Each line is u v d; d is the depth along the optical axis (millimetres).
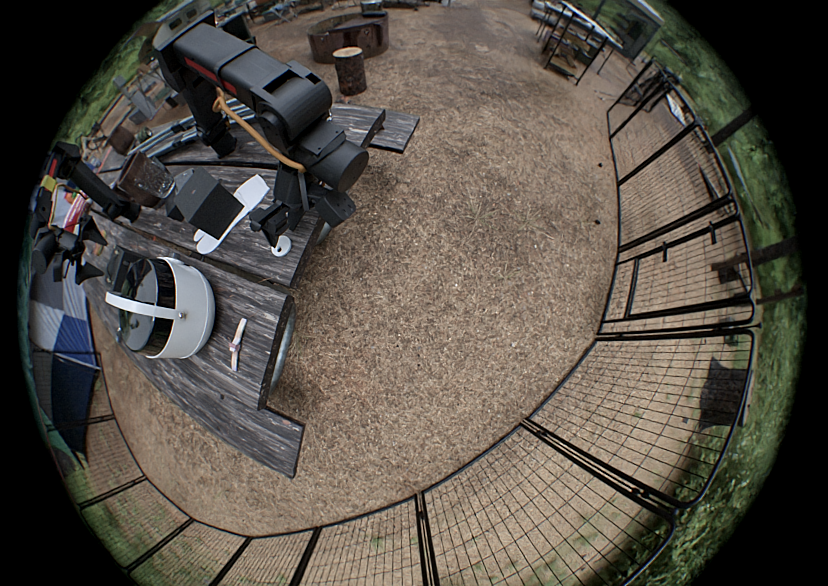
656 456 1057
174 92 1139
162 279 228
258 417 642
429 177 1265
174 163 436
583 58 1690
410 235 1210
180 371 637
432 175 1268
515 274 1210
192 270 314
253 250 398
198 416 619
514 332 1169
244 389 362
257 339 376
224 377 362
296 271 403
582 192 1327
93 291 622
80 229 125
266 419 643
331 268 1169
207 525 830
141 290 209
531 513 1019
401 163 1271
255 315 382
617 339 982
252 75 130
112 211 278
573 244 1260
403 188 1247
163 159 425
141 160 258
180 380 631
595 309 1212
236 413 637
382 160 1269
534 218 1265
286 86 150
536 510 1024
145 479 792
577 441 1098
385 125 808
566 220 1280
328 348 1117
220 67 108
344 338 1127
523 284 1205
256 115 178
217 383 359
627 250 1178
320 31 1267
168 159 425
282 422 645
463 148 1310
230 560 580
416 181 1255
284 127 177
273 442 633
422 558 555
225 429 623
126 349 615
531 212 1270
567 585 824
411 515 1006
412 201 1238
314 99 170
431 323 1154
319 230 437
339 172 236
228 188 414
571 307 1204
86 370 743
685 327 564
